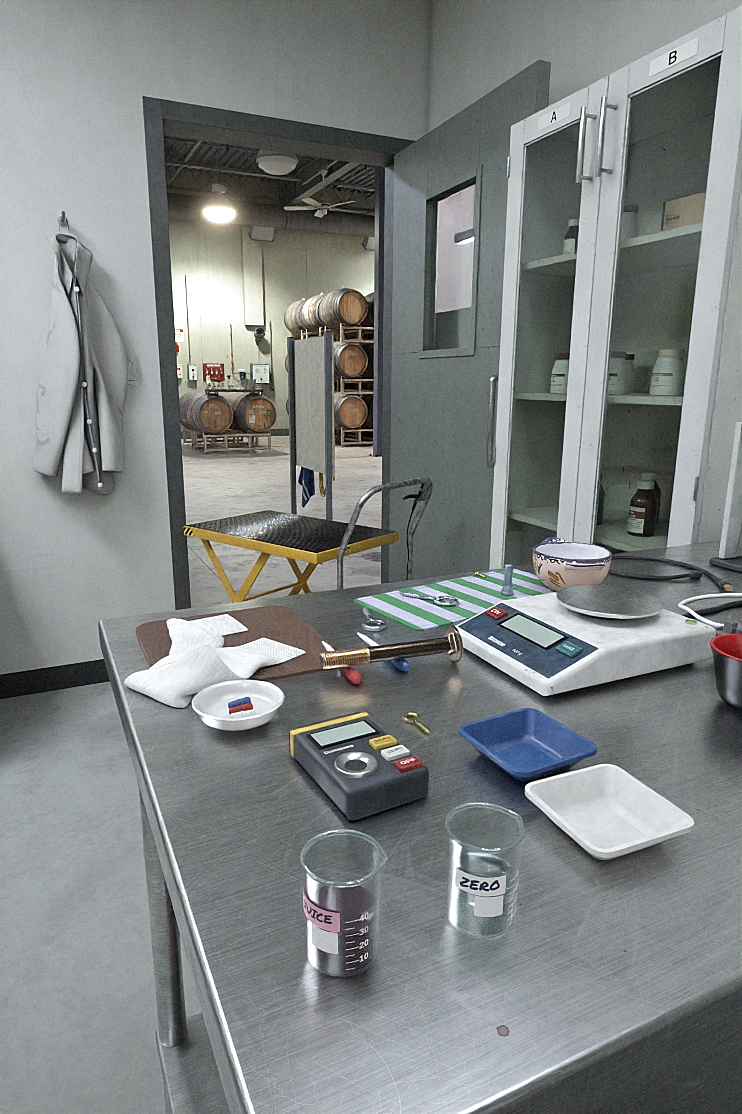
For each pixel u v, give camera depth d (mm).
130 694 711
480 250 2346
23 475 2553
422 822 507
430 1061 329
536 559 1044
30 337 2466
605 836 491
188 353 14240
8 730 2451
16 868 1760
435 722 656
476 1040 340
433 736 630
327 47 2669
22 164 2345
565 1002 361
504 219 2209
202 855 471
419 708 683
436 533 2810
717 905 428
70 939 1538
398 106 2833
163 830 498
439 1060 329
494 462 2080
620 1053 340
